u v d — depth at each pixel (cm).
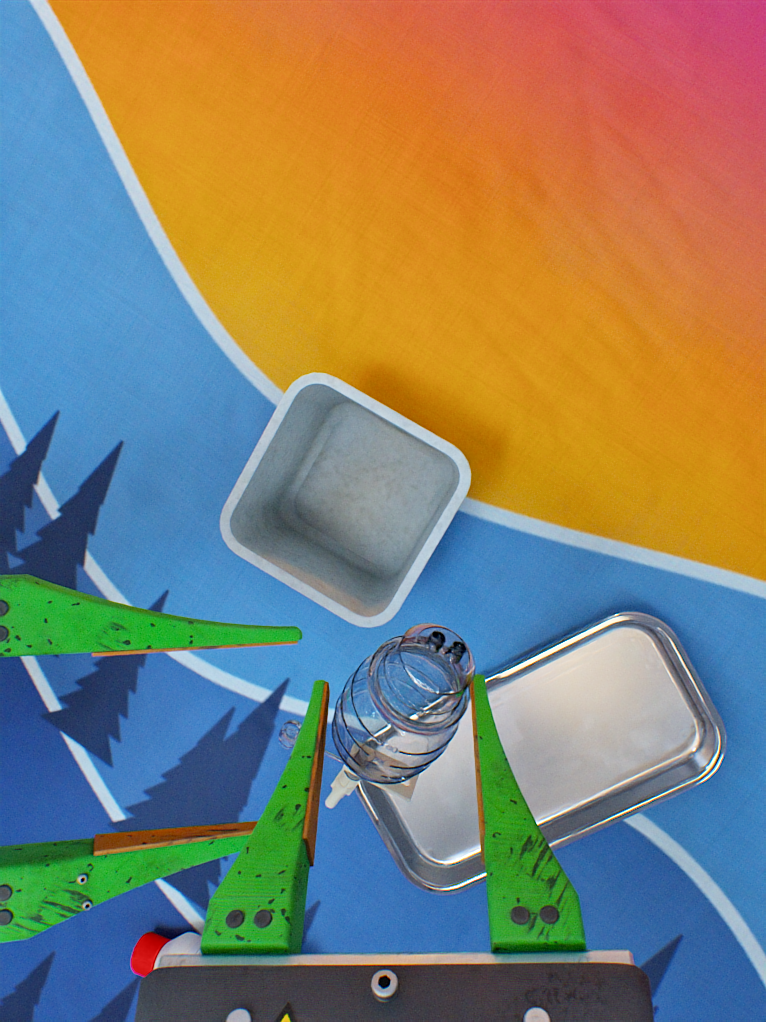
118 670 58.9
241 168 54.5
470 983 19.0
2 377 58.2
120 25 54.8
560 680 54.3
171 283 55.8
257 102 53.9
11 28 55.9
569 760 54.7
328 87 53.2
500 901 20.7
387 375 54.3
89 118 55.7
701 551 52.4
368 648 56.1
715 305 51.0
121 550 58.0
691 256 50.9
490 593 54.6
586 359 52.4
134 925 60.5
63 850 24.9
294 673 57.0
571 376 52.6
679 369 51.6
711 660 52.9
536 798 55.2
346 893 57.9
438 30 51.9
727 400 51.4
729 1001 54.6
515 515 53.9
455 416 53.9
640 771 54.1
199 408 56.3
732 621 52.5
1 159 56.8
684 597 52.8
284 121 53.8
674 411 51.9
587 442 52.8
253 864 22.3
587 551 53.4
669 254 51.1
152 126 55.1
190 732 58.5
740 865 53.8
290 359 55.1
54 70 55.7
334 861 57.8
